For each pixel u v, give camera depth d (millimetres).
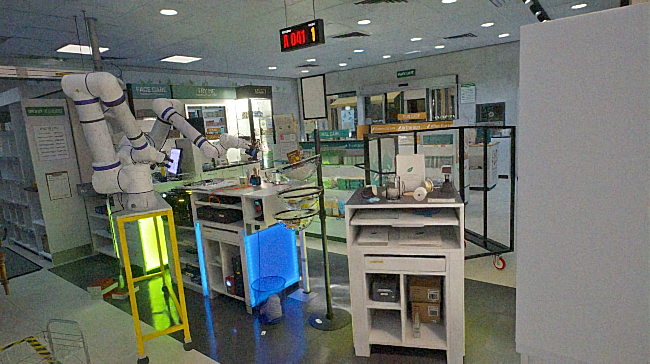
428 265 2165
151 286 3684
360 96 10232
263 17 4811
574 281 841
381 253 2219
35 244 4996
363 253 2247
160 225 4036
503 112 8142
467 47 8155
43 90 6331
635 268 769
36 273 4277
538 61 811
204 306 3188
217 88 6089
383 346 2454
